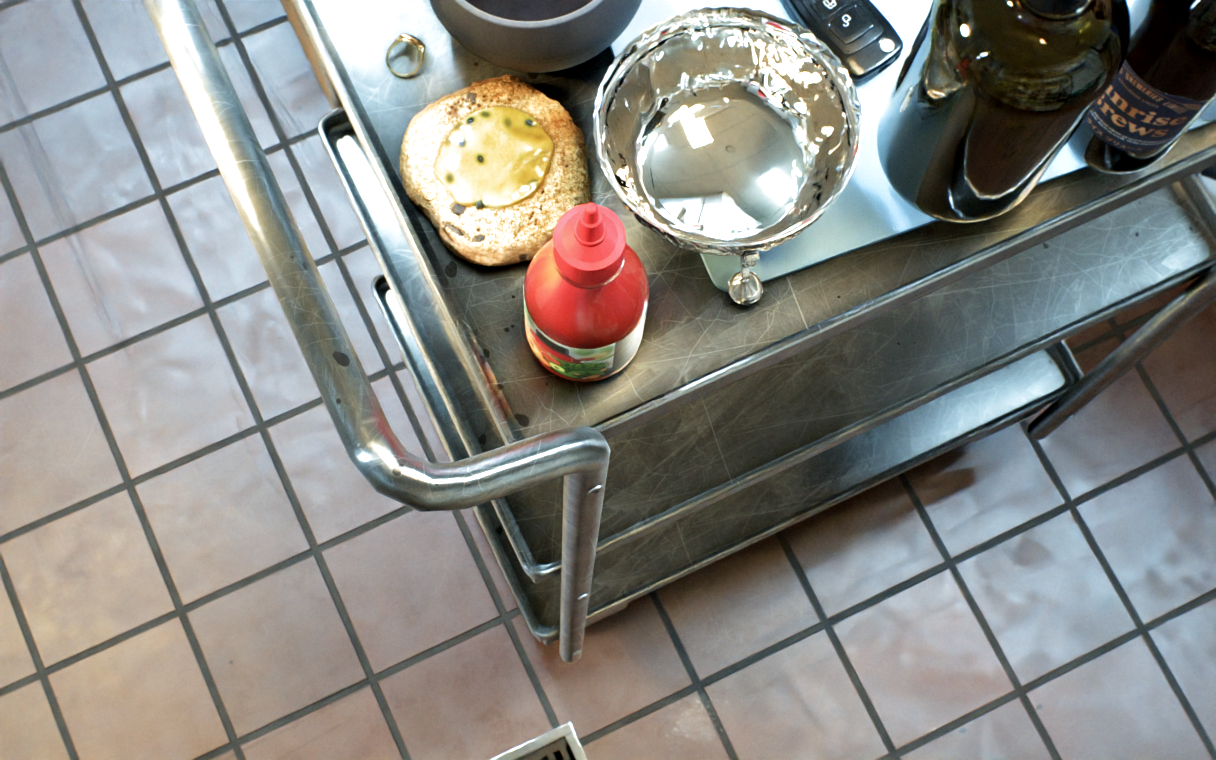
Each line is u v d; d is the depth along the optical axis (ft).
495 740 5.214
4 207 5.707
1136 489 5.548
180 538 5.375
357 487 5.449
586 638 5.324
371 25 2.681
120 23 5.942
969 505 5.509
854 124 2.394
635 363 2.519
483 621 5.329
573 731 5.235
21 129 5.800
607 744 5.224
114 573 5.331
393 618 5.321
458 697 5.251
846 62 2.627
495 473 2.149
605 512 3.616
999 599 5.415
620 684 5.283
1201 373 5.685
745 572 5.410
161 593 5.317
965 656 5.352
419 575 5.367
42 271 5.640
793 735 5.254
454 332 2.465
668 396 2.430
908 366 3.747
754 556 5.428
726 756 5.226
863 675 5.321
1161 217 3.885
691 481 3.645
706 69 2.556
